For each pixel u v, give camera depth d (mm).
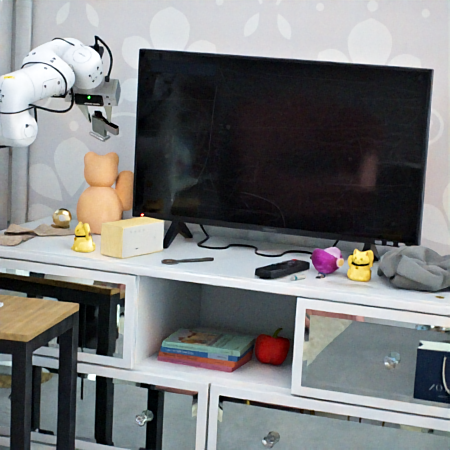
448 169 3193
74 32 3479
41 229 3308
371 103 3046
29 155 3579
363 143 3067
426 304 2788
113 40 3444
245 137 3164
